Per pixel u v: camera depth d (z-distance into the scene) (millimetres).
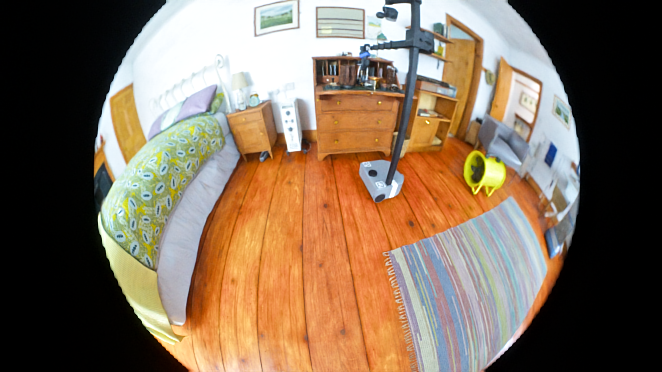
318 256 826
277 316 521
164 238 434
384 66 1314
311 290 663
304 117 1711
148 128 1051
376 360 318
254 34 929
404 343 376
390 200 1161
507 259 535
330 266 778
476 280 540
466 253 720
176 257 471
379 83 1014
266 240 889
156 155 454
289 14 863
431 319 450
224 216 1004
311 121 1758
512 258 513
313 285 686
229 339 315
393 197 1184
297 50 1178
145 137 1102
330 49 1218
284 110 1263
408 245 854
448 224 938
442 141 1711
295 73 1348
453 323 375
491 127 1192
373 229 968
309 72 1366
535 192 988
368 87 996
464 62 1450
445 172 1433
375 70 1309
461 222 932
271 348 353
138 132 869
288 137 1452
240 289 603
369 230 963
